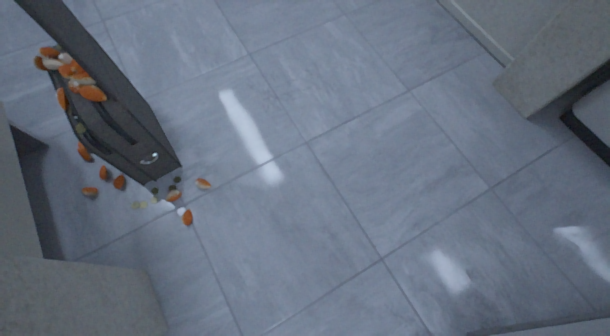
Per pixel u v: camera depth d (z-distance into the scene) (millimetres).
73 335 333
